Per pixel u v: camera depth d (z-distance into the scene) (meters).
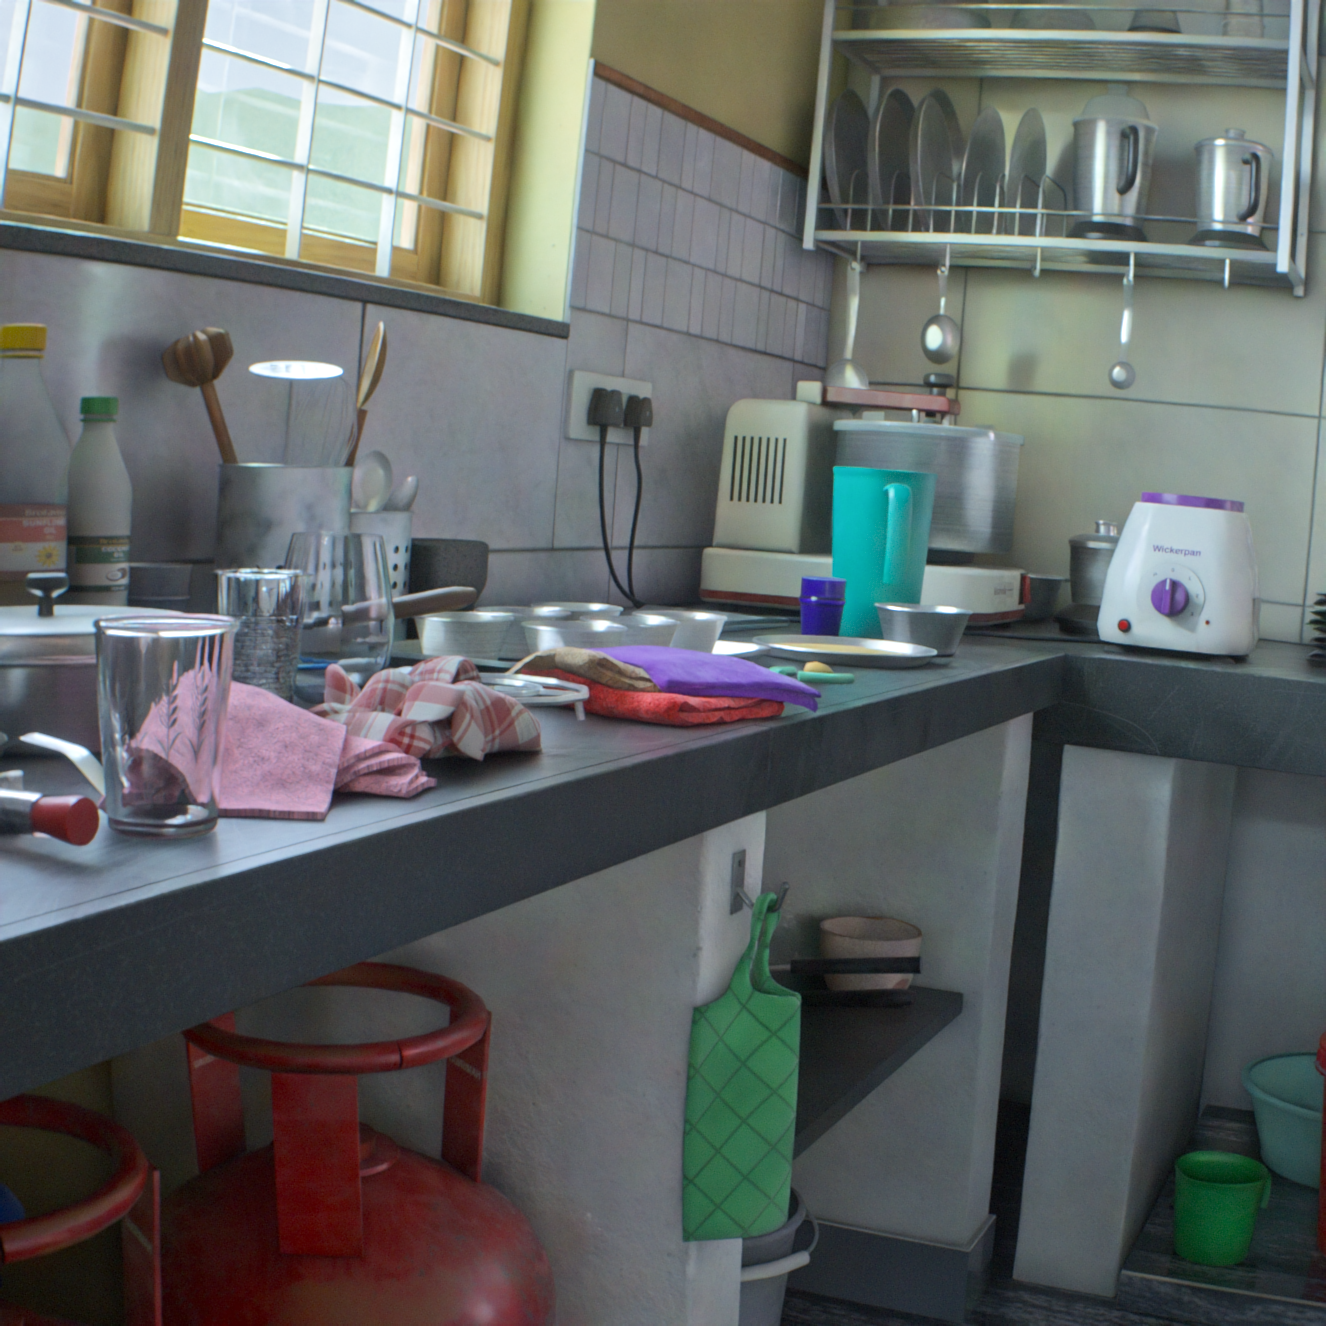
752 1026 1.313
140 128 1.445
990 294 2.848
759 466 2.392
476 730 0.986
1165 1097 2.511
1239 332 2.740
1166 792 2.176
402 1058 1.094
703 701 1.249
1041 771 2.963
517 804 0.928
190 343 1.378
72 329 1.290
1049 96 2.761
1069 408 2.842
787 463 2.380
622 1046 1.309
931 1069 2.164
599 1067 1.318
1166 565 2.211
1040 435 2.863
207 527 1.511
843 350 2.936
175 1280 1.068
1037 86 2.763
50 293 1.255
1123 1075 2.253
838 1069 1.813
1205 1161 2.383
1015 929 3.020
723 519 2.420
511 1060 1.341
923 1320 2.198
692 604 2.492
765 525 2.404
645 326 2.293
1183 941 2.464
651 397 2.344
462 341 1.873
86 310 1.301
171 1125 1.466
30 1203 1.386
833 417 2.457
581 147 2.054
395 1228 1.116
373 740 0.914
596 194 2.106
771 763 1.275
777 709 1.324
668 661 1.270
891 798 2.122
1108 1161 2.277
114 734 0.730
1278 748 2.098
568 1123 1.335
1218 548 2.212
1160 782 2.177
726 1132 1.310
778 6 2.539
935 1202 2.192
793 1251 2.250
